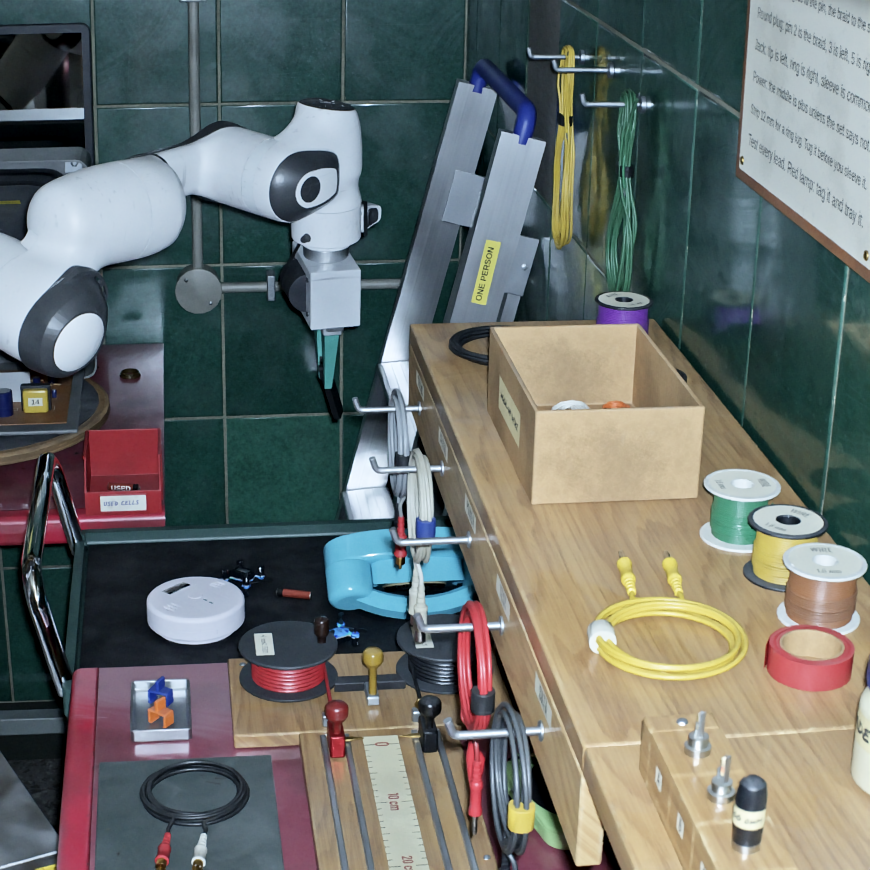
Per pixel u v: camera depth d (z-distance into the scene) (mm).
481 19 2714
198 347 2996
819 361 1324
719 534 1282
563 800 1086
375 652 1741
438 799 1612
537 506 1339
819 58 1273
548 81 2261
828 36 1253
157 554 2266
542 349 1506
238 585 2190
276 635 1805
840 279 1274
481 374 1607
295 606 2142
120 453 2439
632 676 1101
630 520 1318
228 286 2931
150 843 1558
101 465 2441
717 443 1464
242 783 1627
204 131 2148
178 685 1810
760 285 1454
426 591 2186
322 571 2232
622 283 1836
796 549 1177
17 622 3139
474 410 1523
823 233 1285
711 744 959
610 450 1332
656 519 1321
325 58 2843
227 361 3012
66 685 1921
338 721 1656
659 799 956
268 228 2936
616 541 1284
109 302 2945
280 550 2285
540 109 2317
